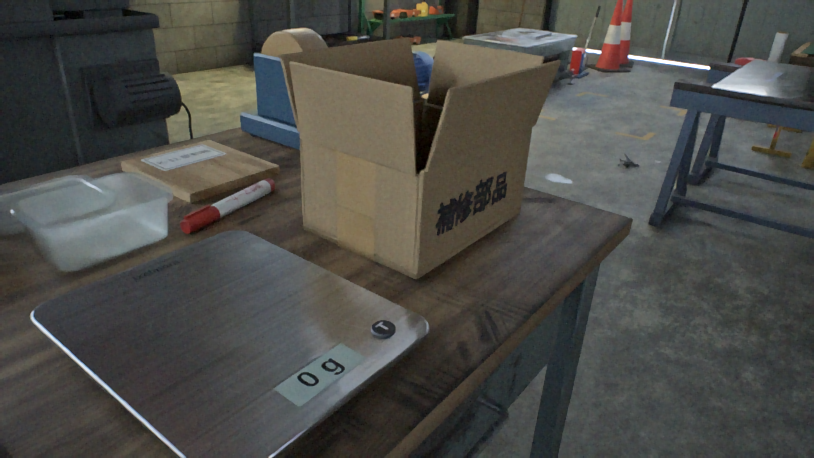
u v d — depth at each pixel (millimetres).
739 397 1618
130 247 565
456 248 579
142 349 393
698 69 6519
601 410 1547
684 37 6674
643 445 1442
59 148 2230
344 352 399
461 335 461
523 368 585
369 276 537
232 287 468
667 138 3947
